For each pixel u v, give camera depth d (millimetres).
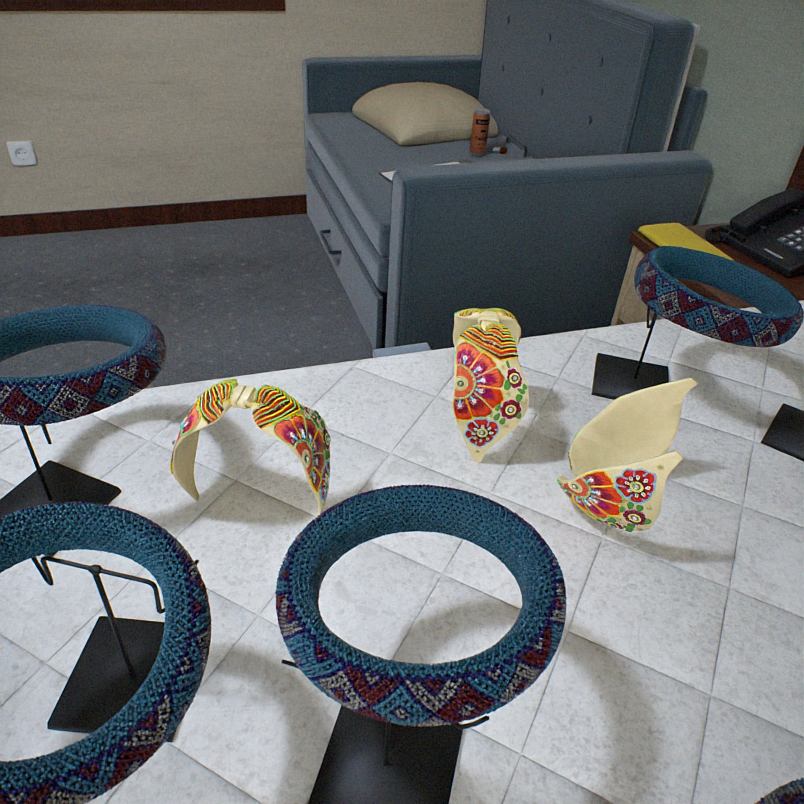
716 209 1781
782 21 1509
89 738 344
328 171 2203
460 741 493
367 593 592
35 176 2431
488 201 1606
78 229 2581
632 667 549
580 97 1929
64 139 2387
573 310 1896
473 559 627
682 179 1733
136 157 2493
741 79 1641
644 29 1630
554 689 531
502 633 568
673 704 525
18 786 324
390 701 357
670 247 797
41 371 1886
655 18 1622
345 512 472
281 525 648
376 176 1968
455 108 2202
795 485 725
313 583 422
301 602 396
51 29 2182
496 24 2337
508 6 2236
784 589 617
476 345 670
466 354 668
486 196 1597
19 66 2217
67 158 2426
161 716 356
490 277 1743
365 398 808
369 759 477
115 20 2218
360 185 1912
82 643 542
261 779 468
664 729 510
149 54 2305
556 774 480
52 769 332
